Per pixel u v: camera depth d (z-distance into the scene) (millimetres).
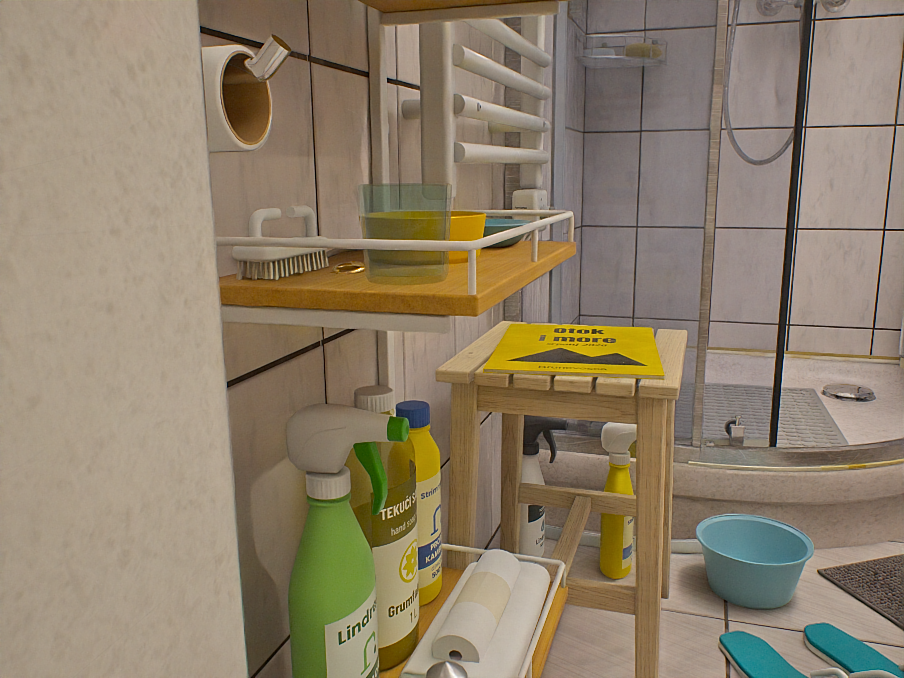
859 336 2051
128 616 250
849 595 1219
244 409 619
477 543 1324
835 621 1149
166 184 256
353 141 779
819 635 1088
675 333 1122
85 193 223
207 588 290
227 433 300
